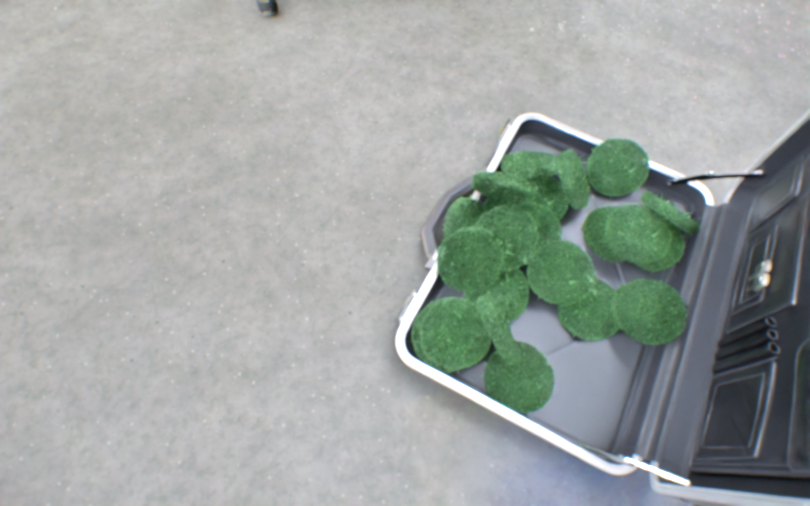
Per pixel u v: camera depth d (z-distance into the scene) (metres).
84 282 0.605
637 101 0.784
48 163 0.678
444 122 0.745
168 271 0.617
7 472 0.510
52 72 0.749
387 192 0.685
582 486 0.533
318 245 0.643
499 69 0.800
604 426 0.554
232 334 0.586
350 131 0.728
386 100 0.758
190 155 0.695
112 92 0.738
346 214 0.666
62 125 0.707
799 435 0.331
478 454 0.541
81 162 0.681
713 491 0.367
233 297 0.606
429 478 0.528
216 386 0.559
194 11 0.823
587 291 0.597
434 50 0.811
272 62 0.781
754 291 0.484
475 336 0.539
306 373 0.570
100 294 0.599
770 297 0.453
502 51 0.818
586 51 0.828
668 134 0.757
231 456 0.528
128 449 0.526
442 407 0.561
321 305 0.608
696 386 0.525
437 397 0.566
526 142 0.726
